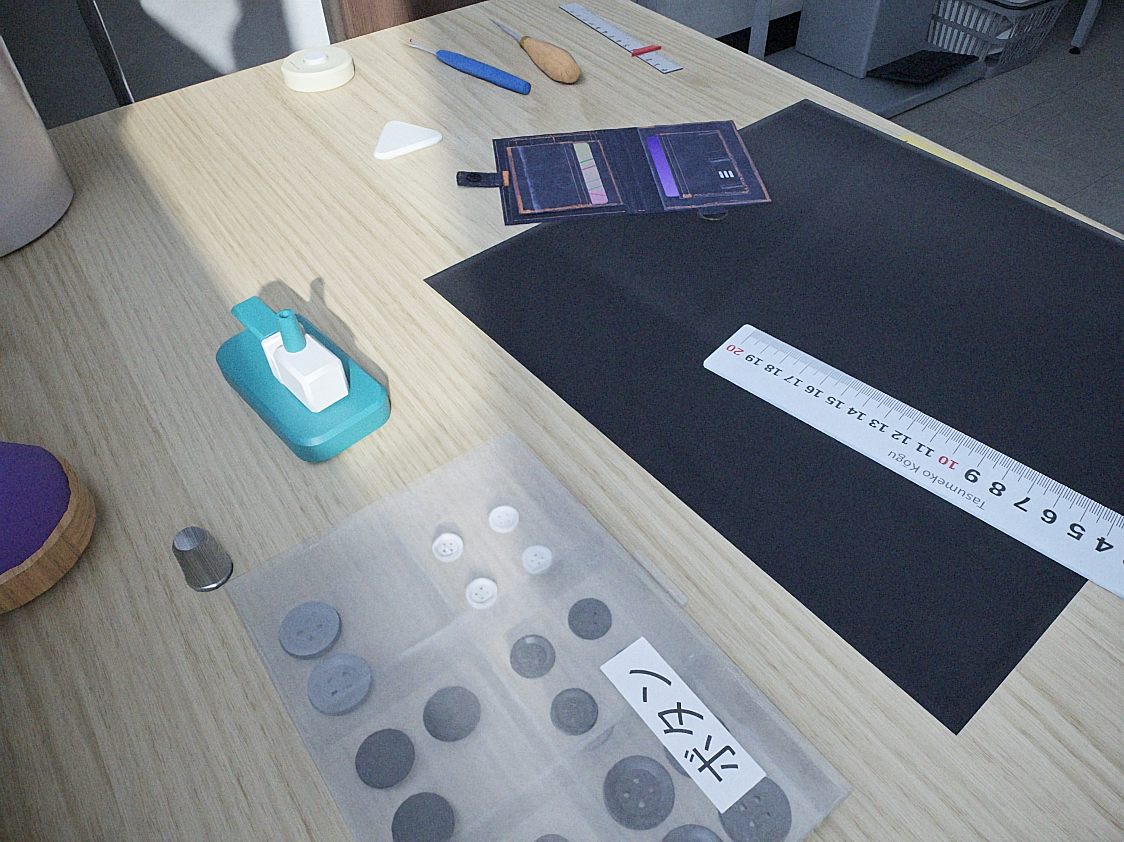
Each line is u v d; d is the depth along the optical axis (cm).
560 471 32.7
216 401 35.9
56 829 23.5
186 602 28.8
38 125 44.4
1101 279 40.4
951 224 43.9
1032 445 32.9
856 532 30.2
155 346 38.5
